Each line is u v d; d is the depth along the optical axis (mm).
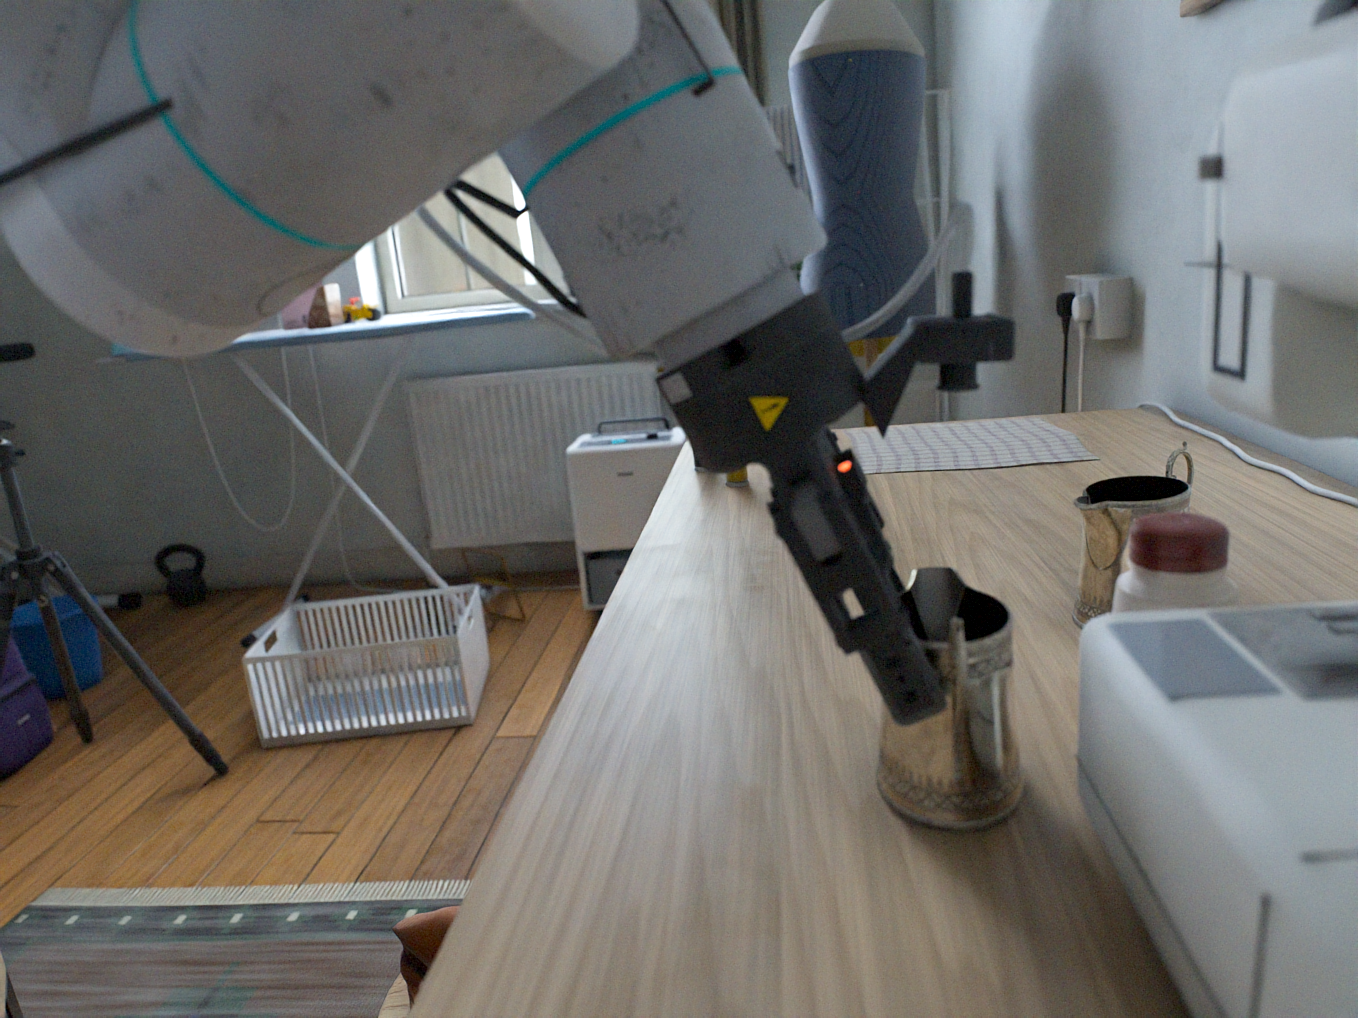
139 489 3287
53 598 2642
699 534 827
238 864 1708
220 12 253
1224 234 295
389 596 2426
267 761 2080
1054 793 404
